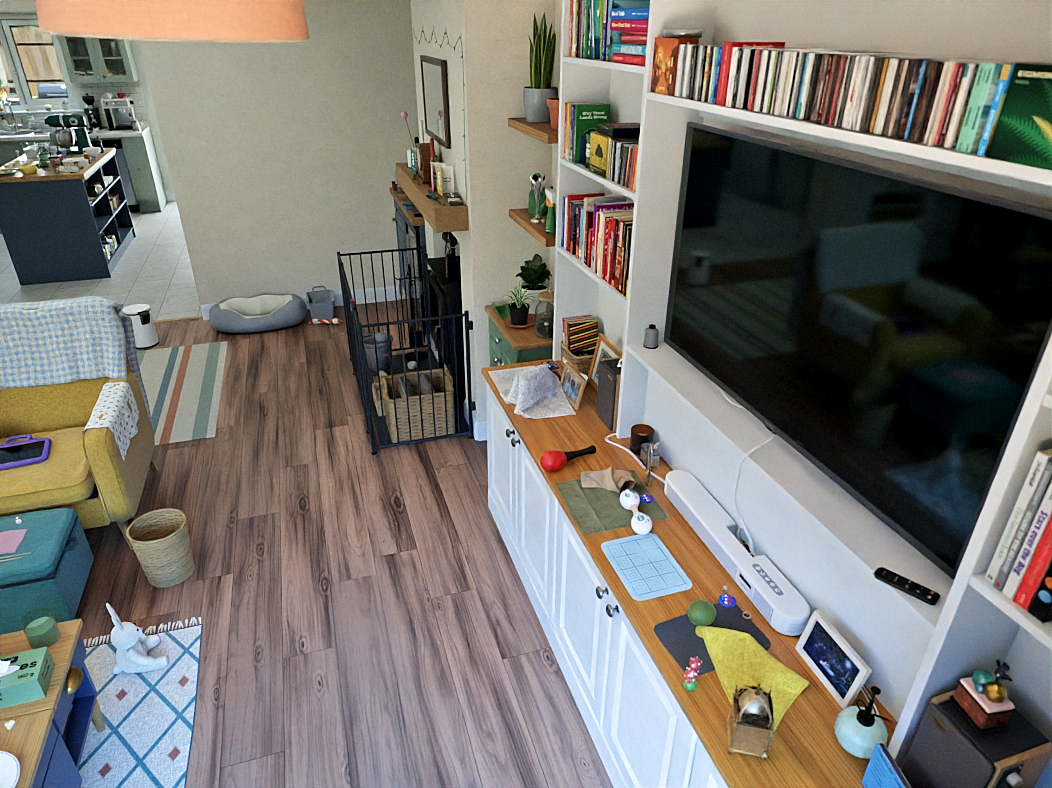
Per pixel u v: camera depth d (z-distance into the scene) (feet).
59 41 24.813
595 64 7.370
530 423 8.505
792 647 5.486
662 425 7.741
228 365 15.408
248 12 2.945
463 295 12.157
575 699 7.839
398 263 18.660
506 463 9.461
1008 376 3.701
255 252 17.399
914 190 4.098
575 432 8.326
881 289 4.441
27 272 19.791
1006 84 3.255
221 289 17.550
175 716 7.640
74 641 6.724
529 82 10.165
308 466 11.955
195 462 12.040
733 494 6.540
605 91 8.522
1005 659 4.380
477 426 12.614
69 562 8.662
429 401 12.332
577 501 7.128
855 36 4.811
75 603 8.659
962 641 4.103
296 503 11.041
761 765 4.614
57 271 20.014
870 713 4.592
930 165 4.324
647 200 6.912
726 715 4.944
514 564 9.817
